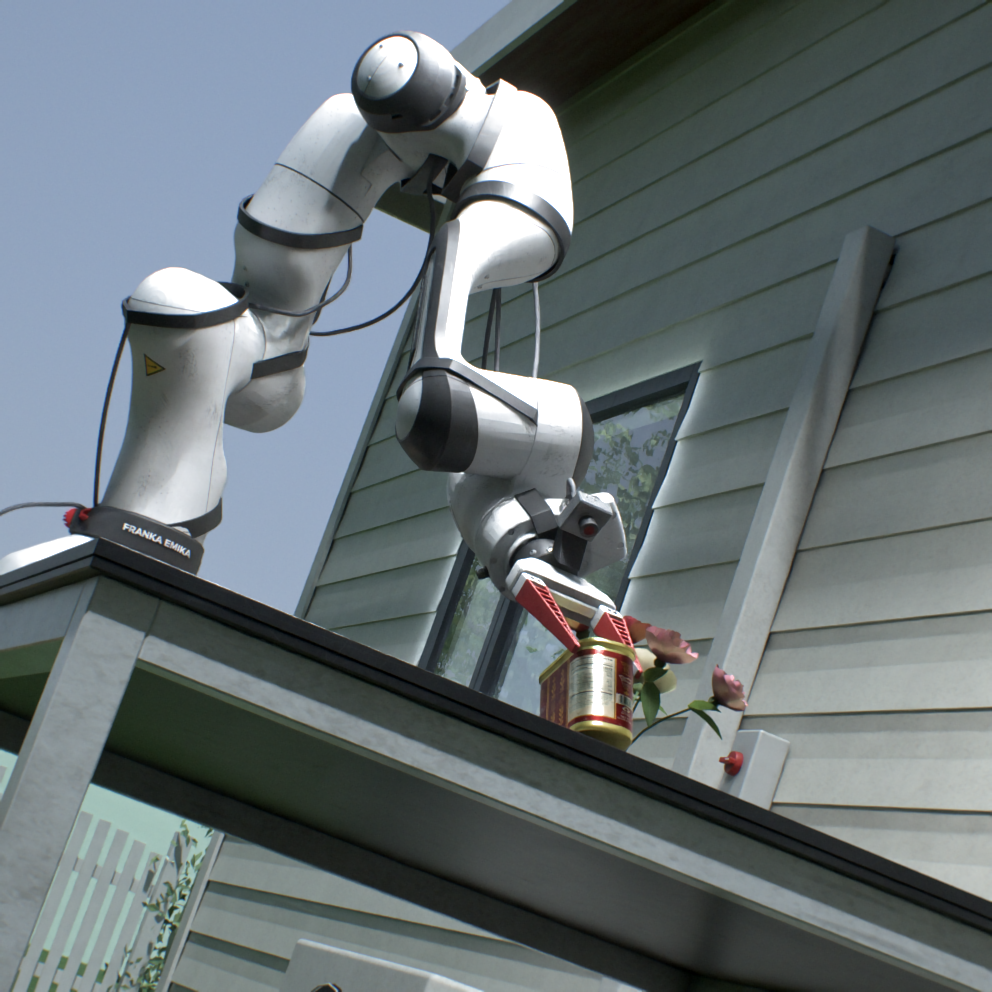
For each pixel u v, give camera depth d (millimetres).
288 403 2546
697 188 5451
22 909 1586
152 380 2417
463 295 2277
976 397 3817
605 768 1730
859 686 3790
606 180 6129
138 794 3170
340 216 2480
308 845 3244
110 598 1626
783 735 3974
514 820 2241
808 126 4968
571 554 2172
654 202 5701
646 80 6149
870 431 4121
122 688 1623
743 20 5621
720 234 5188
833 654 3923
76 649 1614
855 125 4717
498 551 2207
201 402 2421
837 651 3914
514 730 1708
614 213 5956
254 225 2465
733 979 3244
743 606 4144
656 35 6175
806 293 4626
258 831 3222
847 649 3884
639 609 4775
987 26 4341
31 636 1786
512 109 2384
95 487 2437
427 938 5147
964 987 1833
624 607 4853
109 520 2407
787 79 5194
